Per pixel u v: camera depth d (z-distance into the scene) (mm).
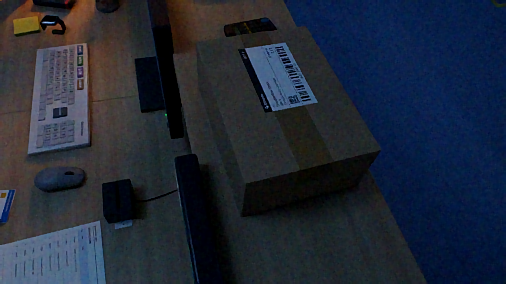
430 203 1810
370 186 554
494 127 2143
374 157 484
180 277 789
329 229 508
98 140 971
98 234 824
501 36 2671
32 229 820
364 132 485
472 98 2268
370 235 509
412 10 2763
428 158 1970
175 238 837
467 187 1884
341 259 485
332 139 474
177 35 714
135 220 853
